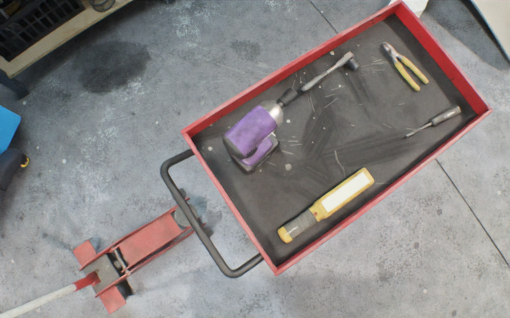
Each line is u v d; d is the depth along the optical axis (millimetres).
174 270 1584
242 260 1595
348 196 869
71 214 1634
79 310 1540
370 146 928
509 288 1558
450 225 1625
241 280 1576
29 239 1606
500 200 1649
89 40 1829
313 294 1563
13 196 1650
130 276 1576
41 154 1696
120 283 1569
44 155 1694
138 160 1689
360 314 1542
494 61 1812
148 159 1691
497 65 1807
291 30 1836
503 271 1575
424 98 958
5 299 1544
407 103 954
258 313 1545
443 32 1846
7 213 1632
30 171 1677
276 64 1794
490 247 1601
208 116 885
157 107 1745
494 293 1554
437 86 966
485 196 1654
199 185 1665
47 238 1608
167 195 1655
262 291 1566
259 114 697
